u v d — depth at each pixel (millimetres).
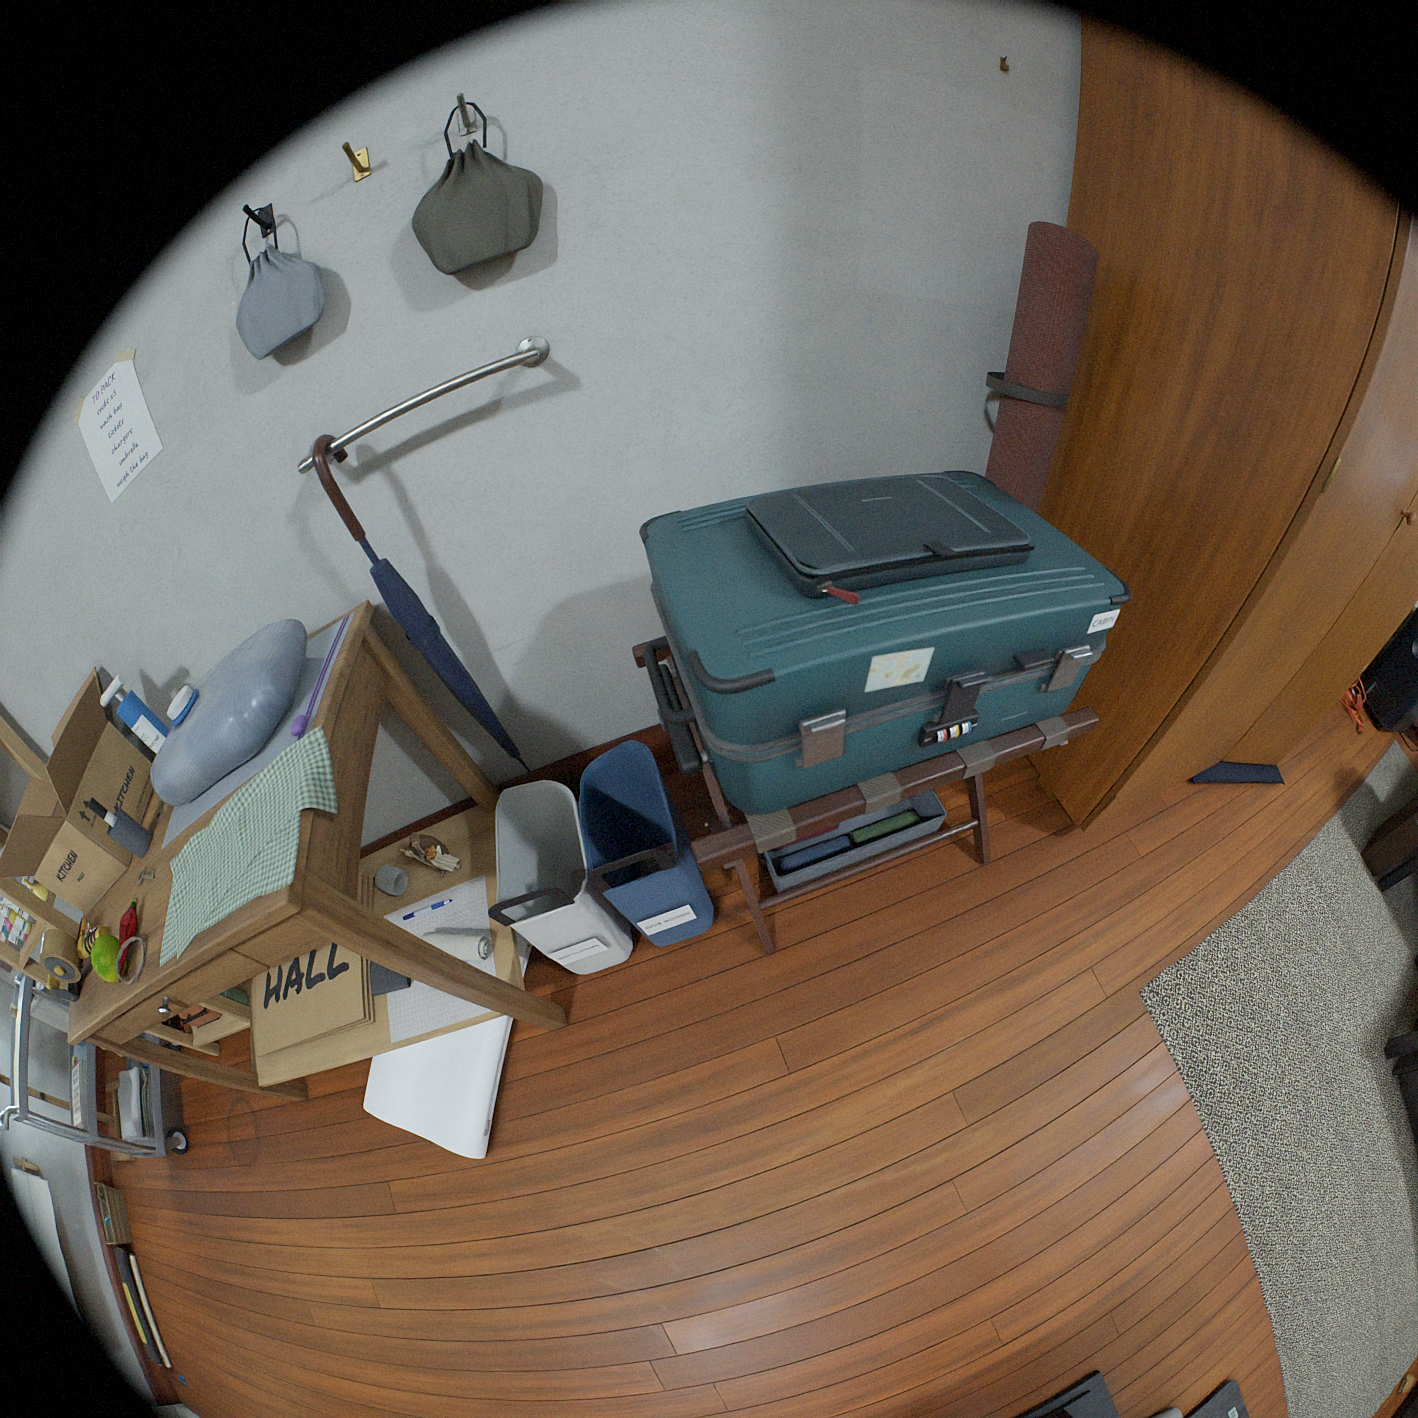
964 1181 814
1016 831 1189
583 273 341
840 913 1094
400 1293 605
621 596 829
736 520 563
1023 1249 731
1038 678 578
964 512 510
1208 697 724
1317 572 484
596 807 973
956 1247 747
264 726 392
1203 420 421
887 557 454
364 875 940
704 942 1064
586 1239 748
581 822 853
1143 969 1006
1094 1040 936
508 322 358
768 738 486
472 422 457
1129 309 391
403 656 700
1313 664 840
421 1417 411
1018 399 571
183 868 322
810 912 1096
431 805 1013
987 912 1089
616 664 953
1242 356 296
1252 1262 606
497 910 664
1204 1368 480
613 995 1004
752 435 659
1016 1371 585
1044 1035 950
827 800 620
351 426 354
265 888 319
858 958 1045
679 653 551
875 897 1111
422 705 739
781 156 247
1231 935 1025
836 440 712
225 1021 766
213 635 418
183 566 298
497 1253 707
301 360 223
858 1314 685
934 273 458
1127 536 675
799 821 606
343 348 253
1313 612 609
